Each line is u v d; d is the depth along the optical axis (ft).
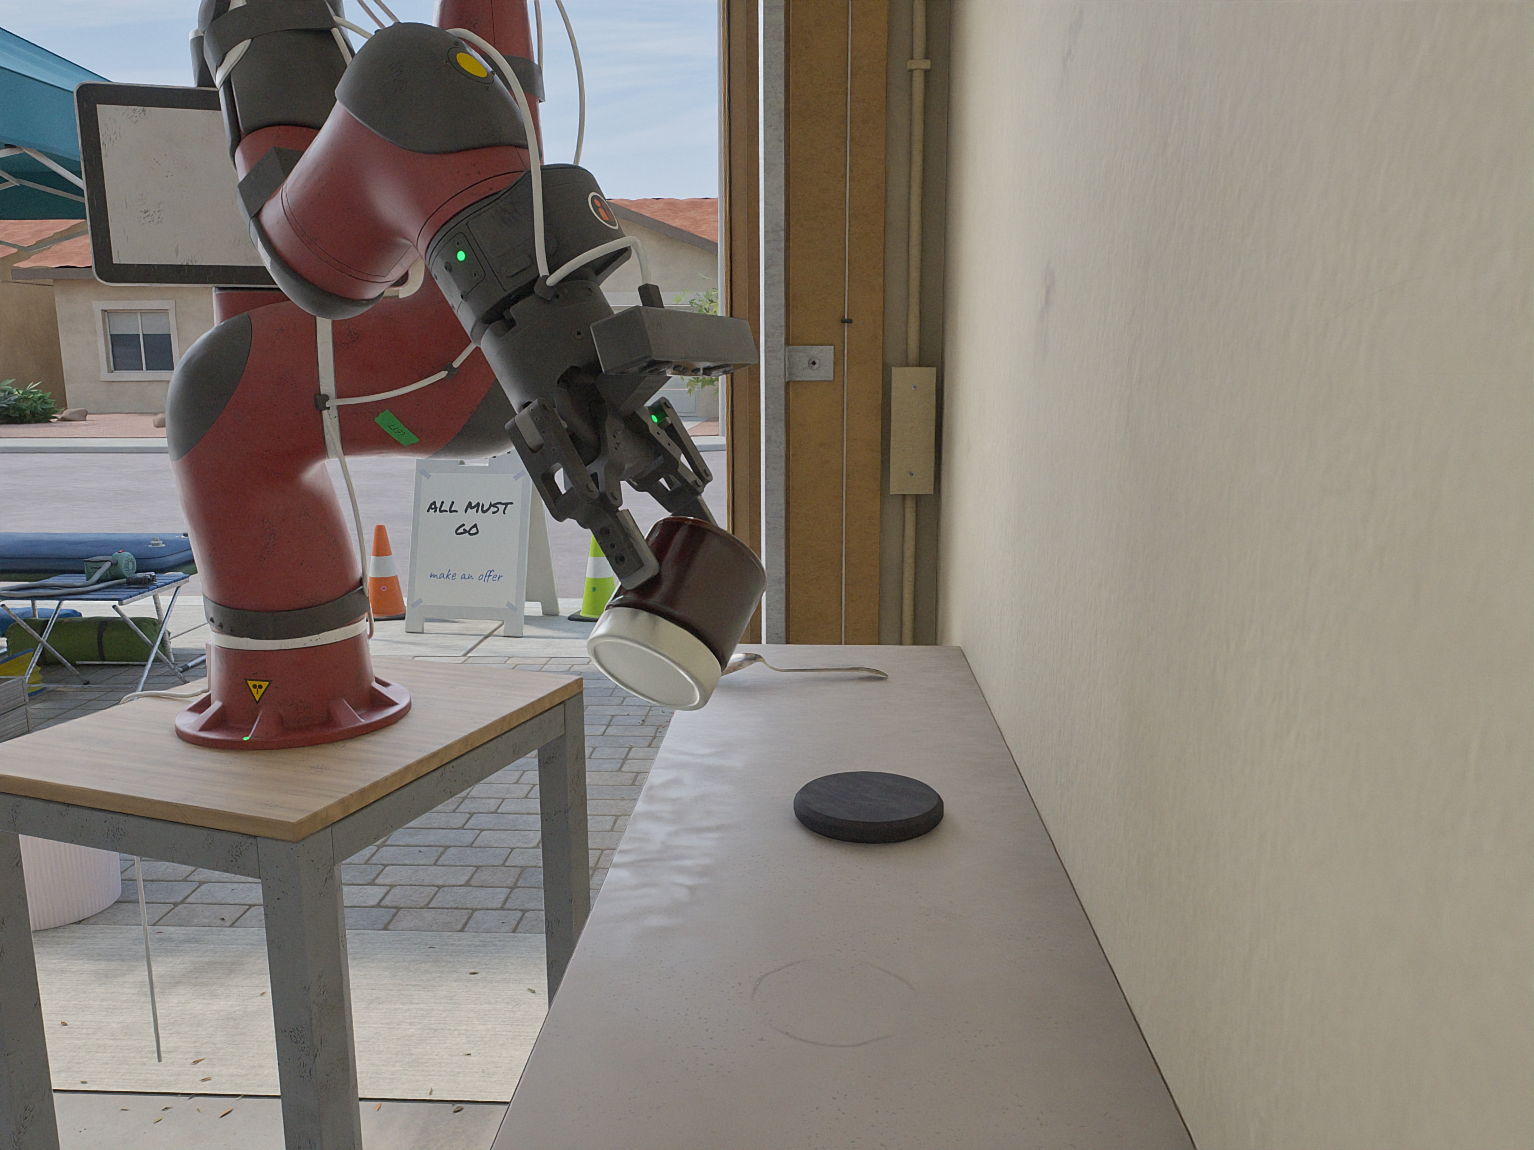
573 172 2.066
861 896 2.246
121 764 3.258
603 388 2.101
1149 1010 1.761
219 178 3.294
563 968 4.248
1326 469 1.151
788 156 4.827
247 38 2.522
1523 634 0.826
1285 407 1.254
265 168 2.360
